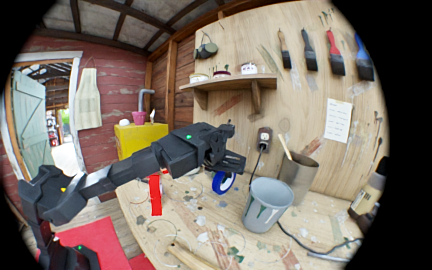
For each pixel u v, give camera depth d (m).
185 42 0.748
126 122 0.921
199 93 0.551
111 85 0.940
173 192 0.369
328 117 0.188
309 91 0.231
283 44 0.224
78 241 0.134
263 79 0.280
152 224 0.222
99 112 0.898
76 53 0.432
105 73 0.827
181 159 0.127
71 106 0.613
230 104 0.521
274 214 0.148
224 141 0.256
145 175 0.130
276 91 0.343
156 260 0.123
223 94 0.536
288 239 0.126
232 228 0.214
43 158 0.537
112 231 0.259
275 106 0.364
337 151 0.166
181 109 0.943
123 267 0.135
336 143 0.169
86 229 0.204
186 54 0.774
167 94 0.917
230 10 0.333
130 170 0.119
